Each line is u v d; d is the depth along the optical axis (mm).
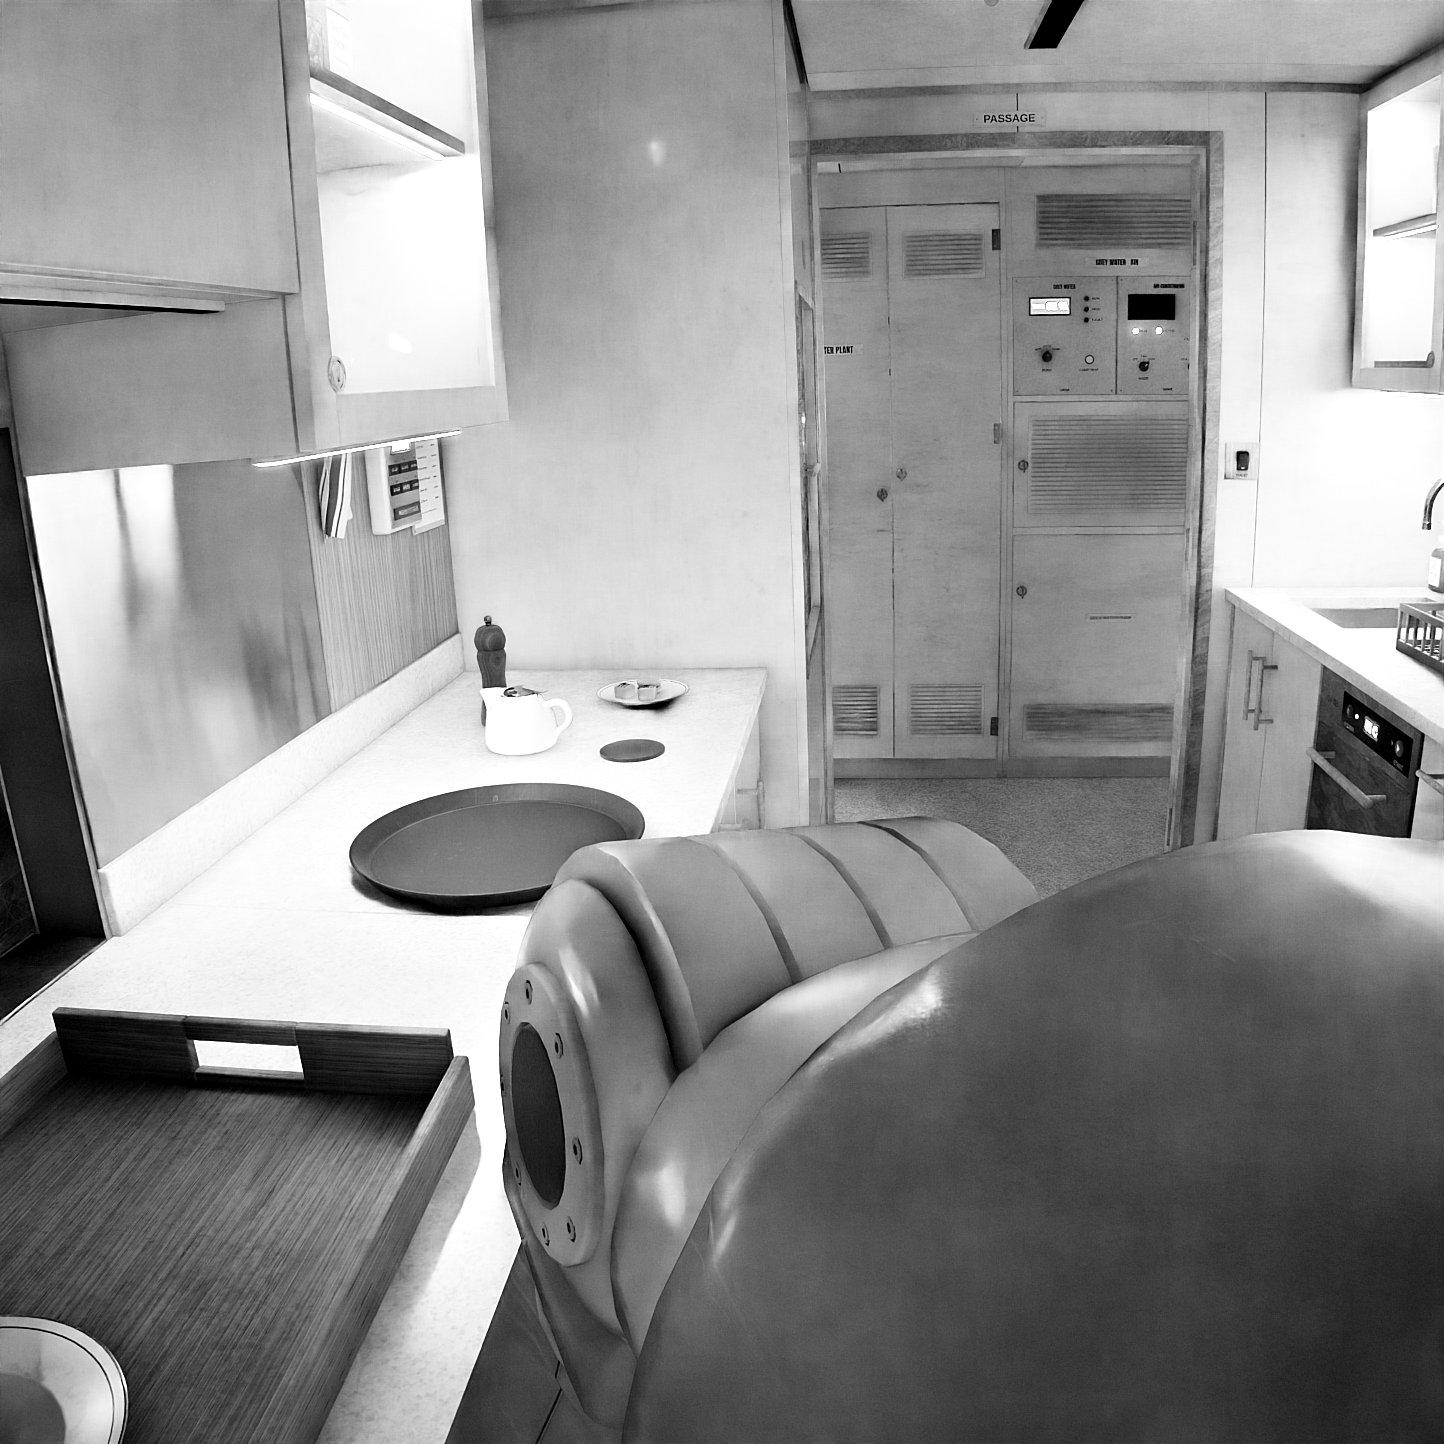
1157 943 93
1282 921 93
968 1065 86
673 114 1966
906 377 3879
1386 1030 76
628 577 2213
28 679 1115
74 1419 561
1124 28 2102
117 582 1205
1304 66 2325
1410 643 2142
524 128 2002
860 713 4222
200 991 1074
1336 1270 59
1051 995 90
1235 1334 59
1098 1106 78
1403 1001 79
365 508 1846
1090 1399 62
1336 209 2541
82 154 669
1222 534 2792
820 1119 91
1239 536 2787
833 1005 137
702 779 1619
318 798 1604
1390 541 2739
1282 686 2466
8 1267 685
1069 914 101
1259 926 93
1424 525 2421
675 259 2038
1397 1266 58
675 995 156
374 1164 801
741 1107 132
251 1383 601
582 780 1636
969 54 2309
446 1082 841
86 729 1151
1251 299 2628
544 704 1766
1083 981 91
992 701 4154
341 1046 874
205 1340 632
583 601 2237
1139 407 3807
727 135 1966
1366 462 2695
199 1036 886
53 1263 691
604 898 173
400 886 1294
